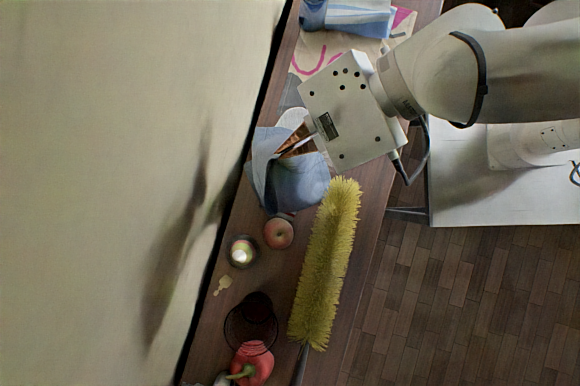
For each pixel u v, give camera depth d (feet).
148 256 1.101
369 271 4.788
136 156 0.825
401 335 4.754
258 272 2.176
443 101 0.857
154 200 1.016
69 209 0.626
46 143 0.523
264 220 2.188
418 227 4.810
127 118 0.734
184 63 0.947
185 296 1.830
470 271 4.785
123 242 0.889
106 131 0.671
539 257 4.791
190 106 1.089
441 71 0.826
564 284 4.776
